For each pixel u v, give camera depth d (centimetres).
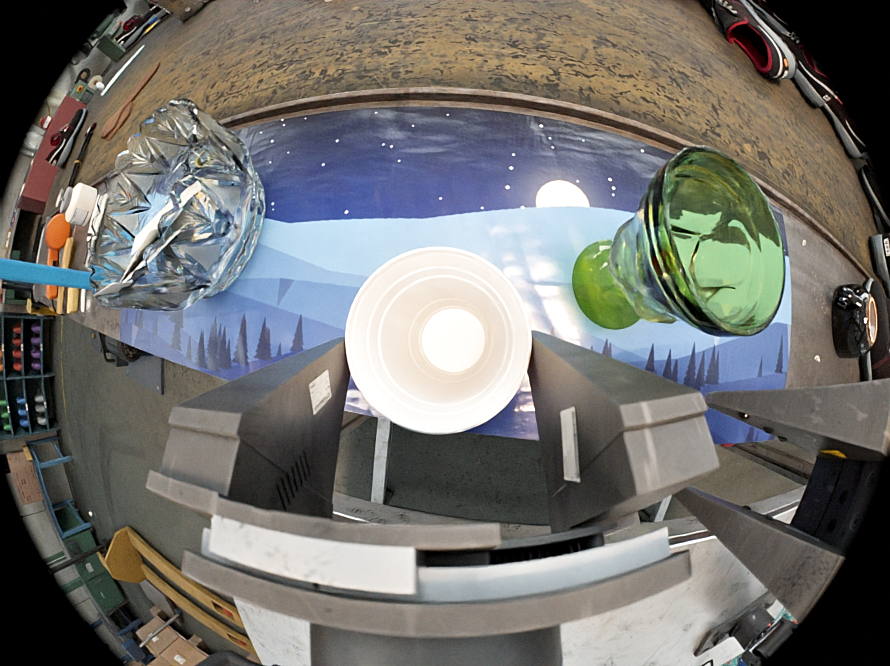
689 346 22.6
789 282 20.9
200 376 109.8
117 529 125.3
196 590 104.3
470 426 13.4
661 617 18.3
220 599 106.1
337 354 13.1
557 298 23.9
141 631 77.9
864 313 12.3
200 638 117.6
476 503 98.4
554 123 23.9
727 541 6.1
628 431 5.8
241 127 27.4
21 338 86.9
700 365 22.4
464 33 25.0
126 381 117.2
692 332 22.6
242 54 28.3
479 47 24.8
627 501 5.4
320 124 26.1
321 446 10.5
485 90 23.5
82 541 106.0
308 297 25.8
